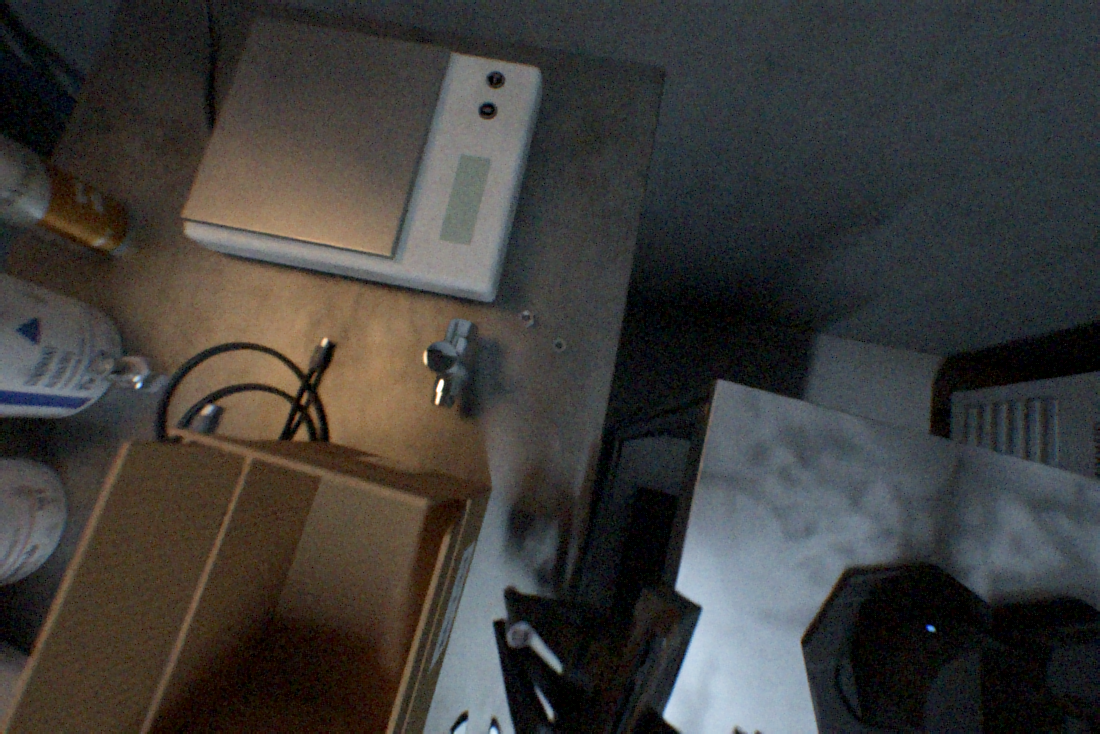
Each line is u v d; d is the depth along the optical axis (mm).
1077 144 525
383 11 532
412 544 351
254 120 367
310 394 373
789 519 424
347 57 378
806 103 542
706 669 401
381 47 379
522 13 500
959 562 417
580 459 368
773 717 394
